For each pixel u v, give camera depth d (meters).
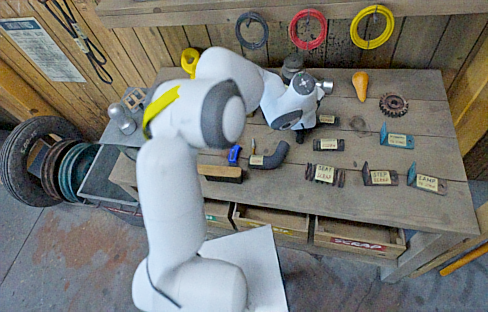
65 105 2.120
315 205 0.924
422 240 0.992
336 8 0.807
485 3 0.708
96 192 1.661
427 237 0.952
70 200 1.919
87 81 1.796
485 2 0.706
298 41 0.889
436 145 0.950
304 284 1.572
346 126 1.062
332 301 1.502
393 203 0.877
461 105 1.131
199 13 0.927
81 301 1.773
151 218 0.428
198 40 1.314
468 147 1.267
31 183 1.825
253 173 1.034
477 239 0.820
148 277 0.493
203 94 0.422
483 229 0.779
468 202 0.835
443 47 1.064
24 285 1.909
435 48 1.075
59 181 1.826
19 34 1.568
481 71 1.008
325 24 0.821
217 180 1.037
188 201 0.432
